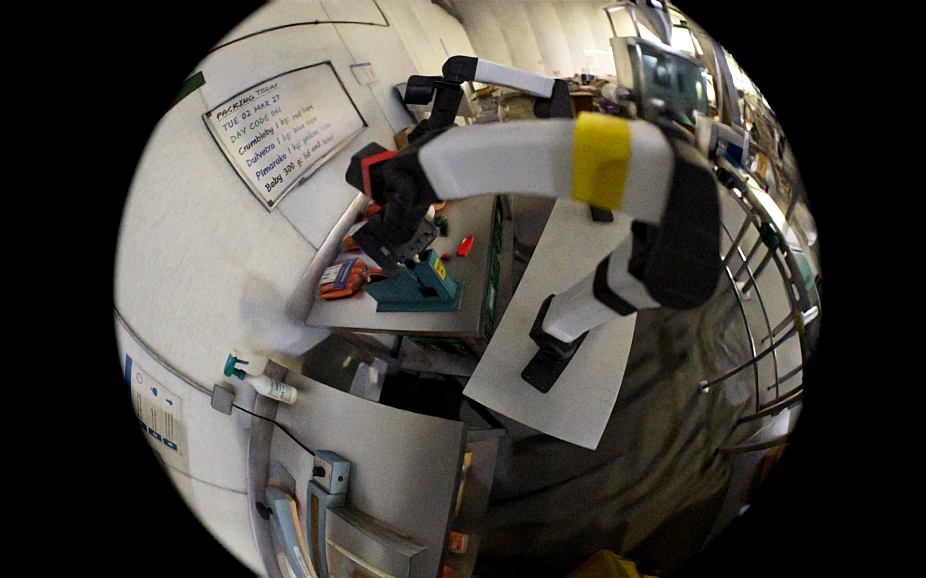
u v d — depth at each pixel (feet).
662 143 0.224
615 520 1.739
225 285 1.459
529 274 1.904
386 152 0.734
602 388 1.207
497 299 4.320
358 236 1.074
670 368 2.982
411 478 1.128
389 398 4.137
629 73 2.979
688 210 0.231
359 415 1.513
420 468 1.163
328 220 3.022
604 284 0.623
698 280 0.308
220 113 0.706
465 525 2.107
